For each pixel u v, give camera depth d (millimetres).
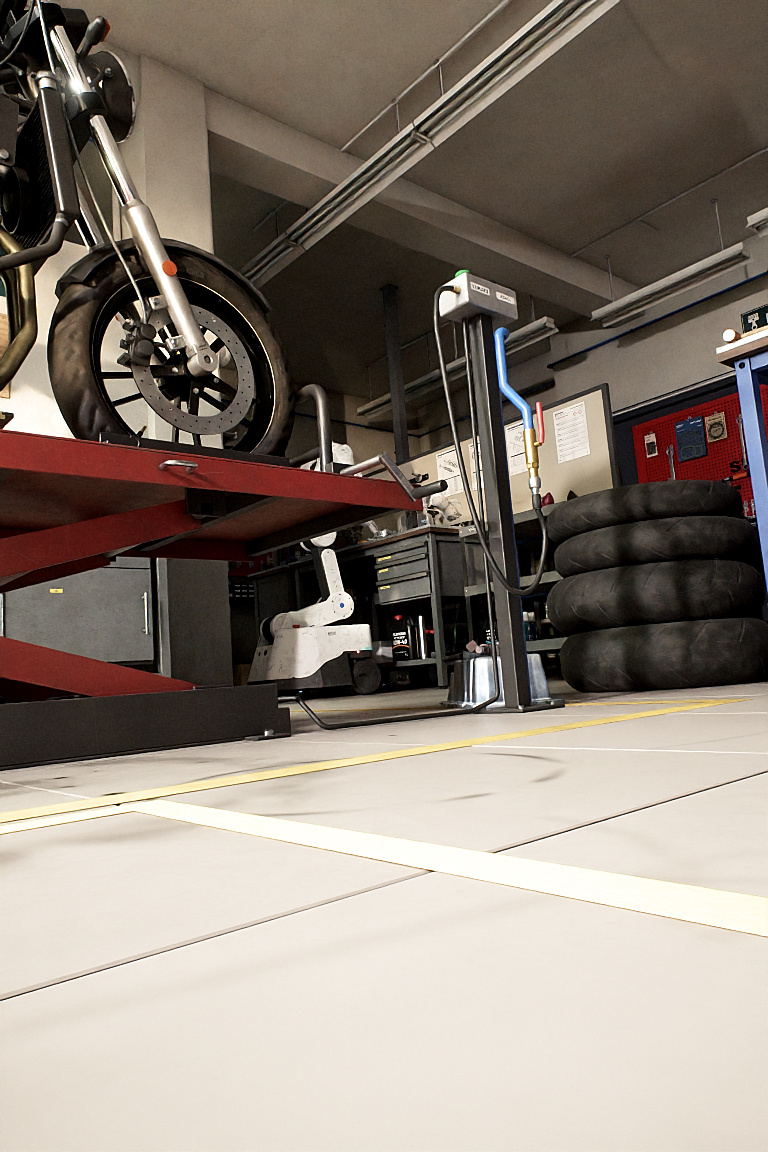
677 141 5026
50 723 1190
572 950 262
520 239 5928
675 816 466
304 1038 212
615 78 4440
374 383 8786
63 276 1633
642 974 238
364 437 9152
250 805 633
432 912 315
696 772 628
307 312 6975
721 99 4673
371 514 1811
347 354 7944
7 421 1216
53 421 3517
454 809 544
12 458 1185
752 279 6205
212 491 1486
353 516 1862
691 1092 172
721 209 5839
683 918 283
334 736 1331
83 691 1295
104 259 1647
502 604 1698
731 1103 167
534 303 7132
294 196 4884
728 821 441
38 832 580
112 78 1703
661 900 306
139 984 261
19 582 1708
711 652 2101
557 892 327
